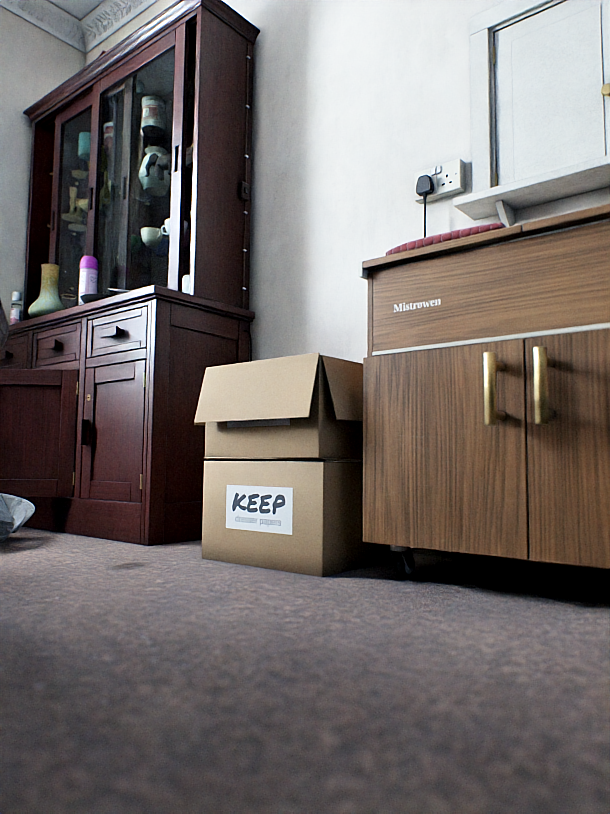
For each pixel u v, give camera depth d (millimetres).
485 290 1258
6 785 500
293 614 1063
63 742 576
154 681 736
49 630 950
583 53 1599
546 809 473
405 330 1370
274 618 1035
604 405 1080
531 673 778
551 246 1179
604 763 546
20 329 2474
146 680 739
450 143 1823
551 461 1130
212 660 815
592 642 915
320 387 1441
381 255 1949
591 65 1584
